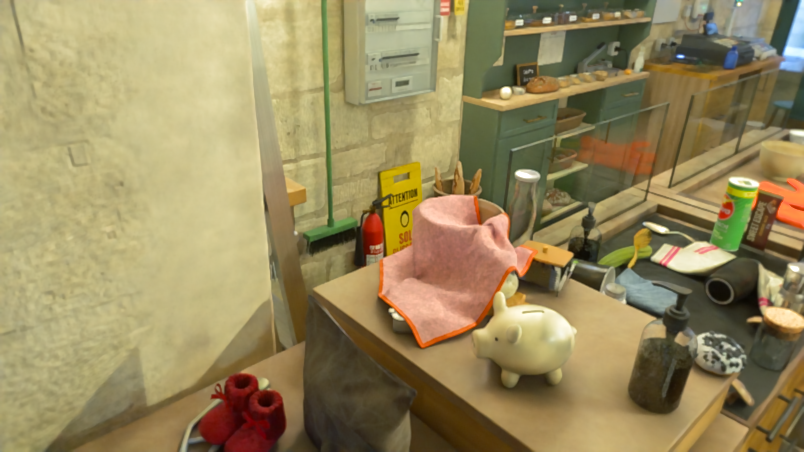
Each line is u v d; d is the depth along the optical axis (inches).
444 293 37.83
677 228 61.29
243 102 35.39
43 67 27.71
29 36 26.81
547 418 29.58
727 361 32.62
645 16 143.21
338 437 24.85
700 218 61.59
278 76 86.98
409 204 114.74
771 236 57.59
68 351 33.33
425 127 113.12
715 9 187.57
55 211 30.36
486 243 38.15
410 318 35.33
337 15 90.45
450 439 33.13
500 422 29.23
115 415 36.97
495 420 29.34
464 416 31.51
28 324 31.27
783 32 219.33
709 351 33.13
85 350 34.02
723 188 72.79
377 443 27.96
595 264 46.26
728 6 178.42
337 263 109.45
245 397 32.44
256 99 39.89
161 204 34.05
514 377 31.07
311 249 99.15
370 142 104.65
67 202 30.61
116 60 29.72
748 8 207.28
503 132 113.25
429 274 40.83
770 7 219.97
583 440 28.31
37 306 31.19
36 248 30.26
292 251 46.87
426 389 33.57
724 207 55.77
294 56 87.59
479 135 116.20
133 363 36.47
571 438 28.40
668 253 55.76
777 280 51.60
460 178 111.12
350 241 110.02
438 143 117.28
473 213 45.14
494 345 30.69
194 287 37.57
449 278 39.80
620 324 37.43
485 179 118.28
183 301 37.40
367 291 40.12
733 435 34.66
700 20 180.00
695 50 162.21
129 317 35.30
